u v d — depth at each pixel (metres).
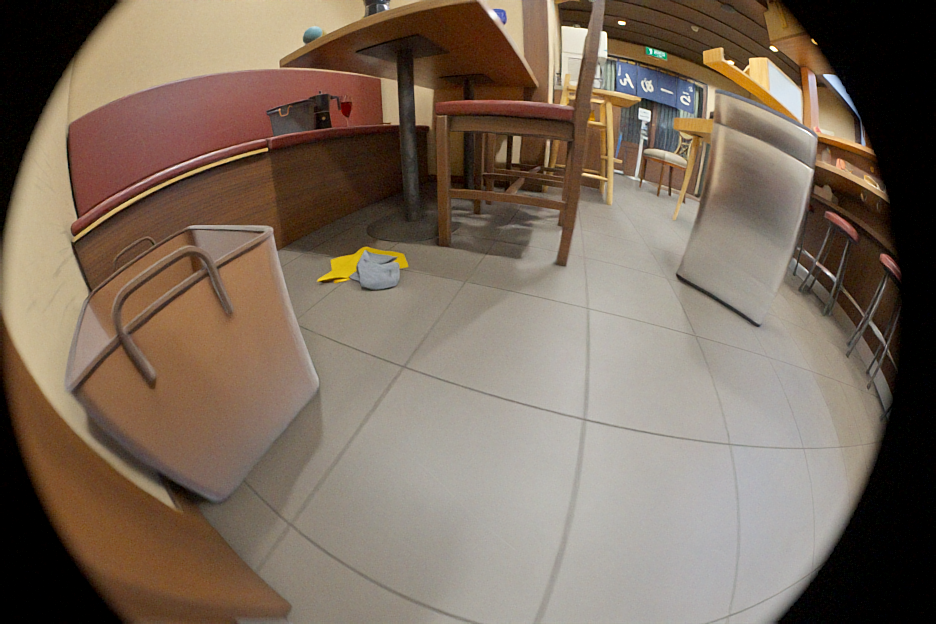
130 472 0.110
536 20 0.923
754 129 0.282
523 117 0.567
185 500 0.179
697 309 0.554
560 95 1.613
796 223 0.273
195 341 0.187
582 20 2.012
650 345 0.459
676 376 0.387
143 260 0.303
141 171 0.451
